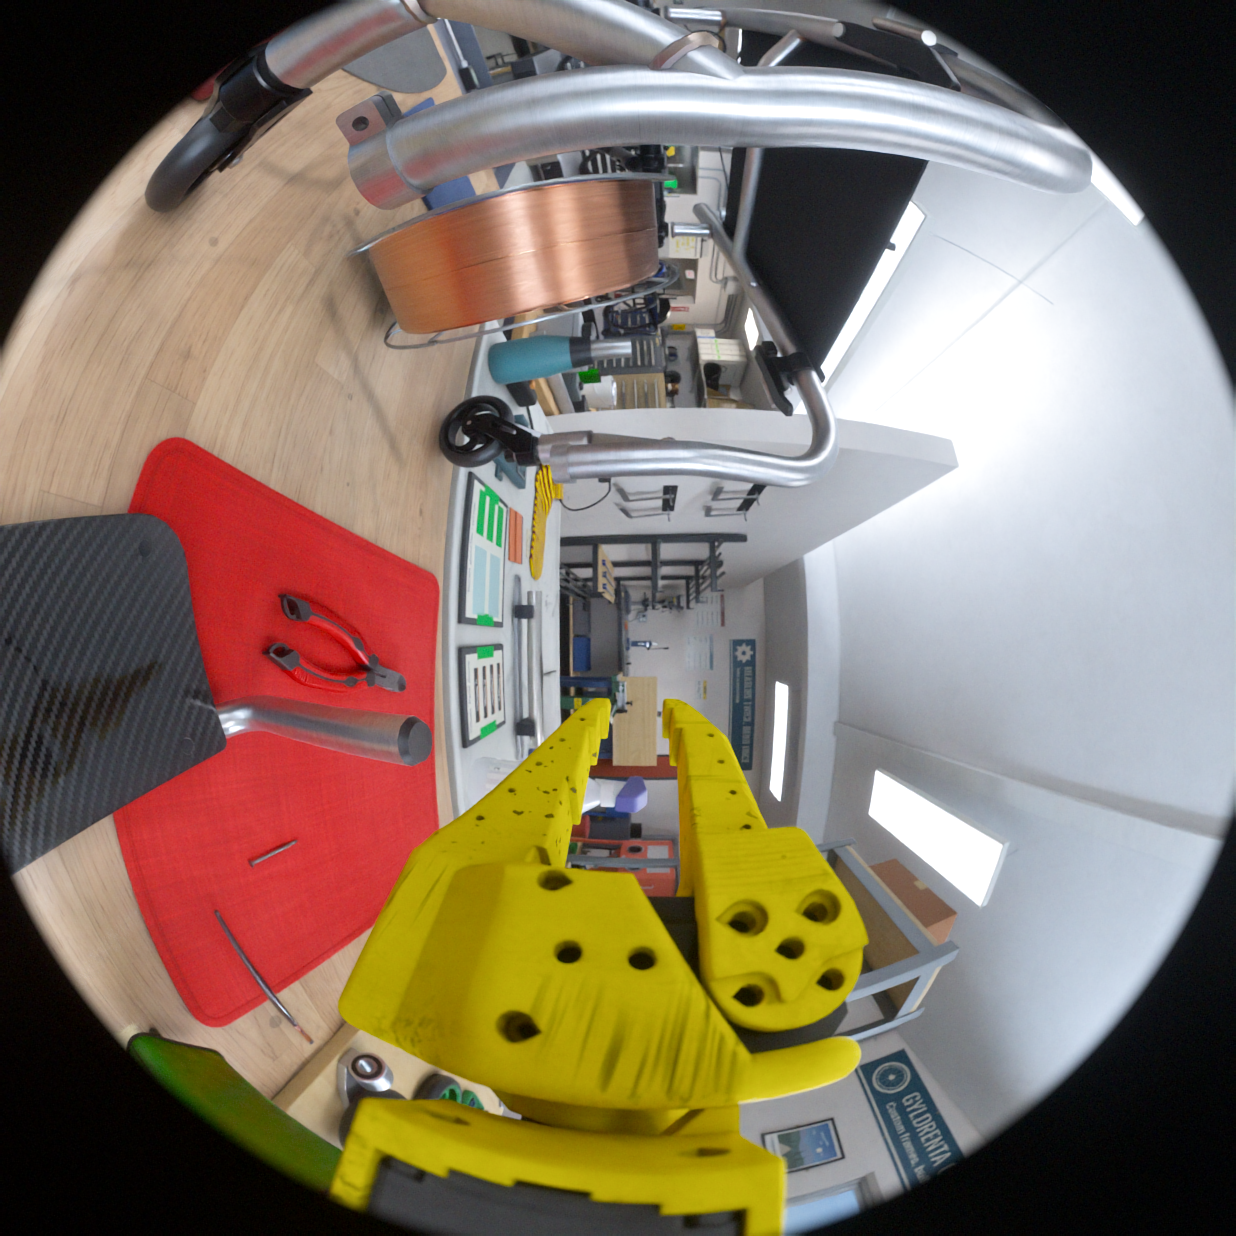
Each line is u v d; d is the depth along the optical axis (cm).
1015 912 61.8
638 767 287.6
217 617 14.3
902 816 154.4
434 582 41.8
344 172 12.5
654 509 177.3
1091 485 58.3
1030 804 79.0
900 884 62.7
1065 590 78.6
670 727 10.2
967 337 104.9
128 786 5.5
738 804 6.5
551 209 14.9
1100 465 51.3
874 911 60.8
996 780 104.3
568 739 8.7
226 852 11.2
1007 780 97.2
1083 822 46.4
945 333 116.9
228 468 14.3
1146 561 34.9
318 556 23.6
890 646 212.1
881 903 55.8
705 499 161.9
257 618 17.6
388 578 33.0
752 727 460.8
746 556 283.9
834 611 279.7
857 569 252.3
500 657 60.8
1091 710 59.3
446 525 45.2
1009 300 67.2
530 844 5.5
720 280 378.0
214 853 10.3
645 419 110.5
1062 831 56.8
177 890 6.6
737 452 30.4
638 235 19.5
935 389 142.8
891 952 46.9
